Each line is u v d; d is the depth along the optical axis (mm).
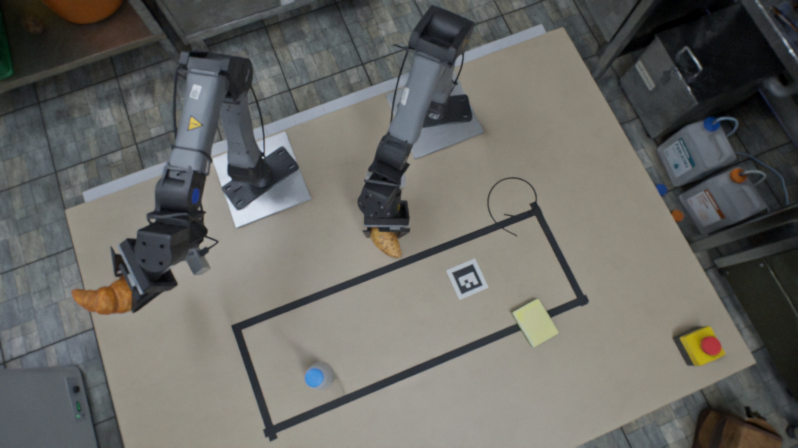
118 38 1947
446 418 1131
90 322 1897
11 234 1983
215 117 871
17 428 1427
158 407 1133
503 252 1230
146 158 2069
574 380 1154
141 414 1129
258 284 1206
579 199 1267
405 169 1044
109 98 2138
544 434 1123
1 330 1887
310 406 1136
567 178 1281
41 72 1907
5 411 1408
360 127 1314
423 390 1146
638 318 1191
